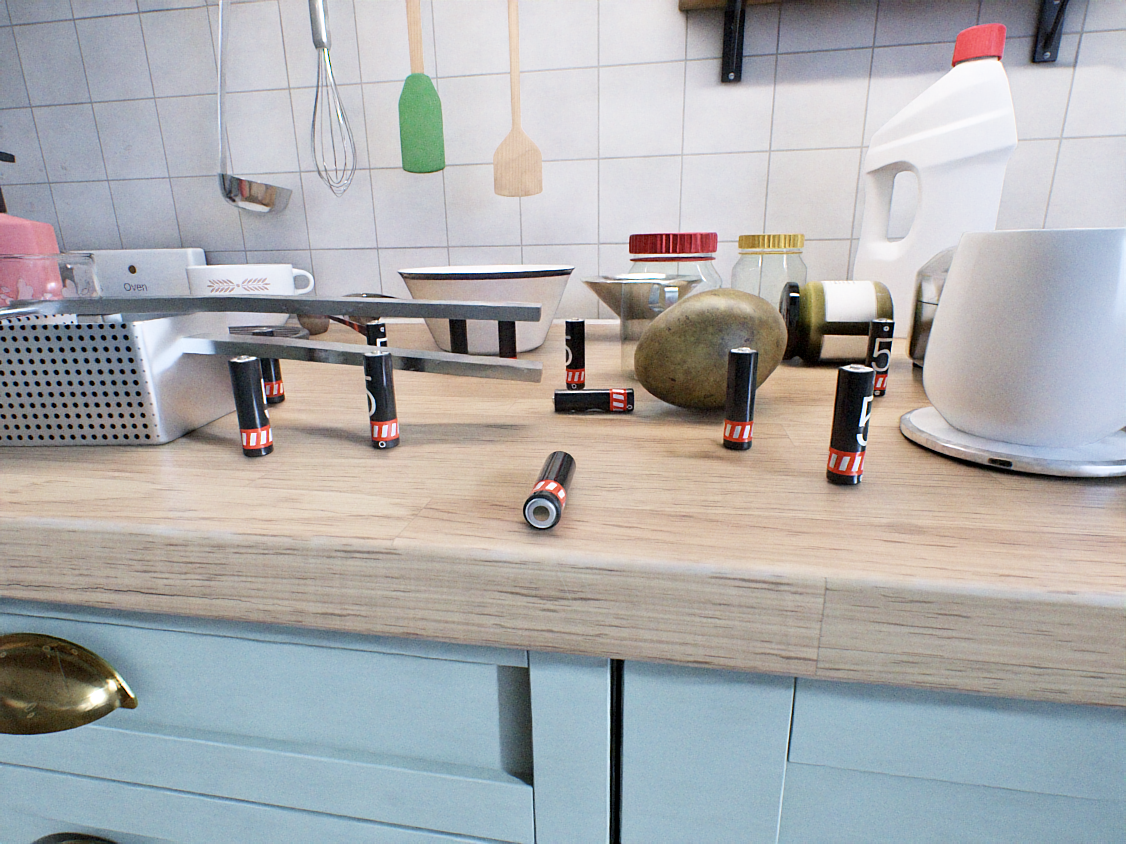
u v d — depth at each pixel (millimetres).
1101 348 243
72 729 328
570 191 749
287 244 834
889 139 598
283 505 245
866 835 267
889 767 246
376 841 311
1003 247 258
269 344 335
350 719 301
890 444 303
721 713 253
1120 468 250
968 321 272
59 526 236
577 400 365
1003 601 179
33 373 313
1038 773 236
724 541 208
